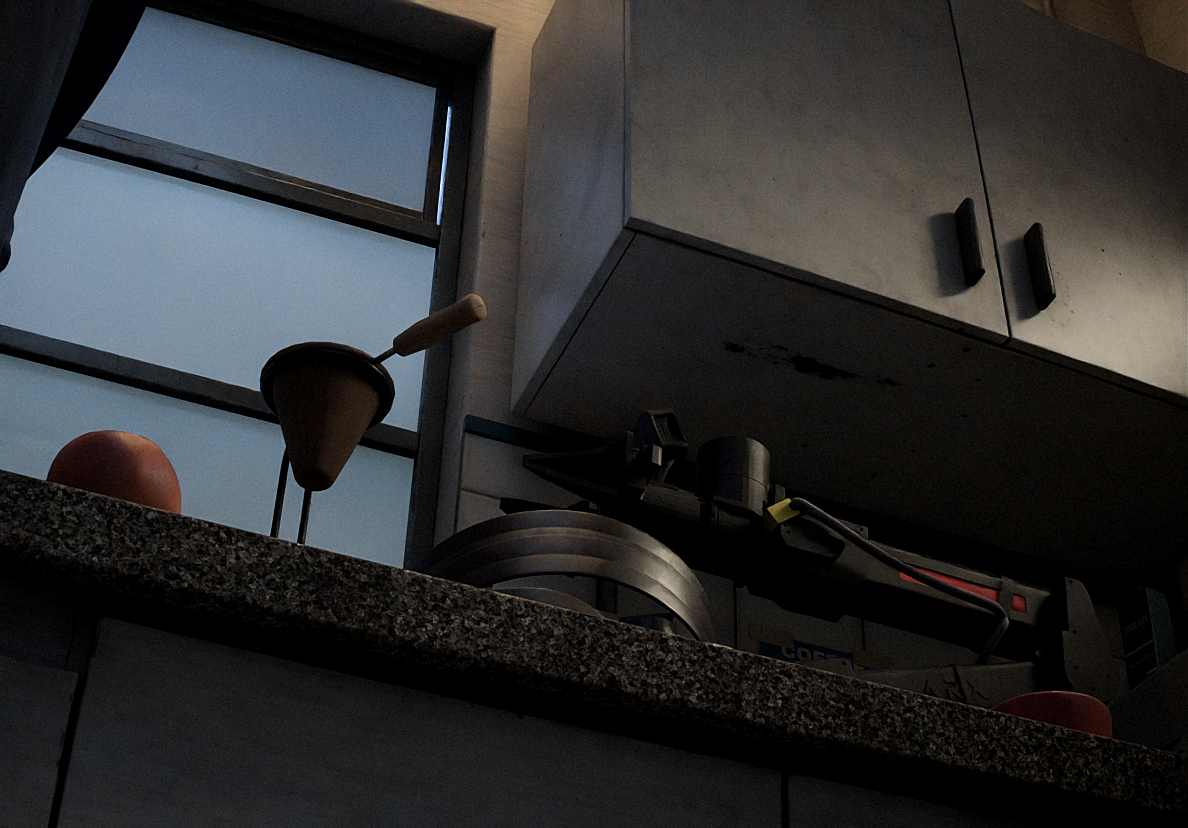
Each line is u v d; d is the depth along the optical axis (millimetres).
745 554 1397
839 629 1799
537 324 1772
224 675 974
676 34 1718
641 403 1760
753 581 1451
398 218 2030
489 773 989
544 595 1129
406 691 1002
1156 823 1084
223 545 976
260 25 2153
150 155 1972
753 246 1580
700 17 1746
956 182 1730
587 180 1717
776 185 1637
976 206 1719
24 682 935
